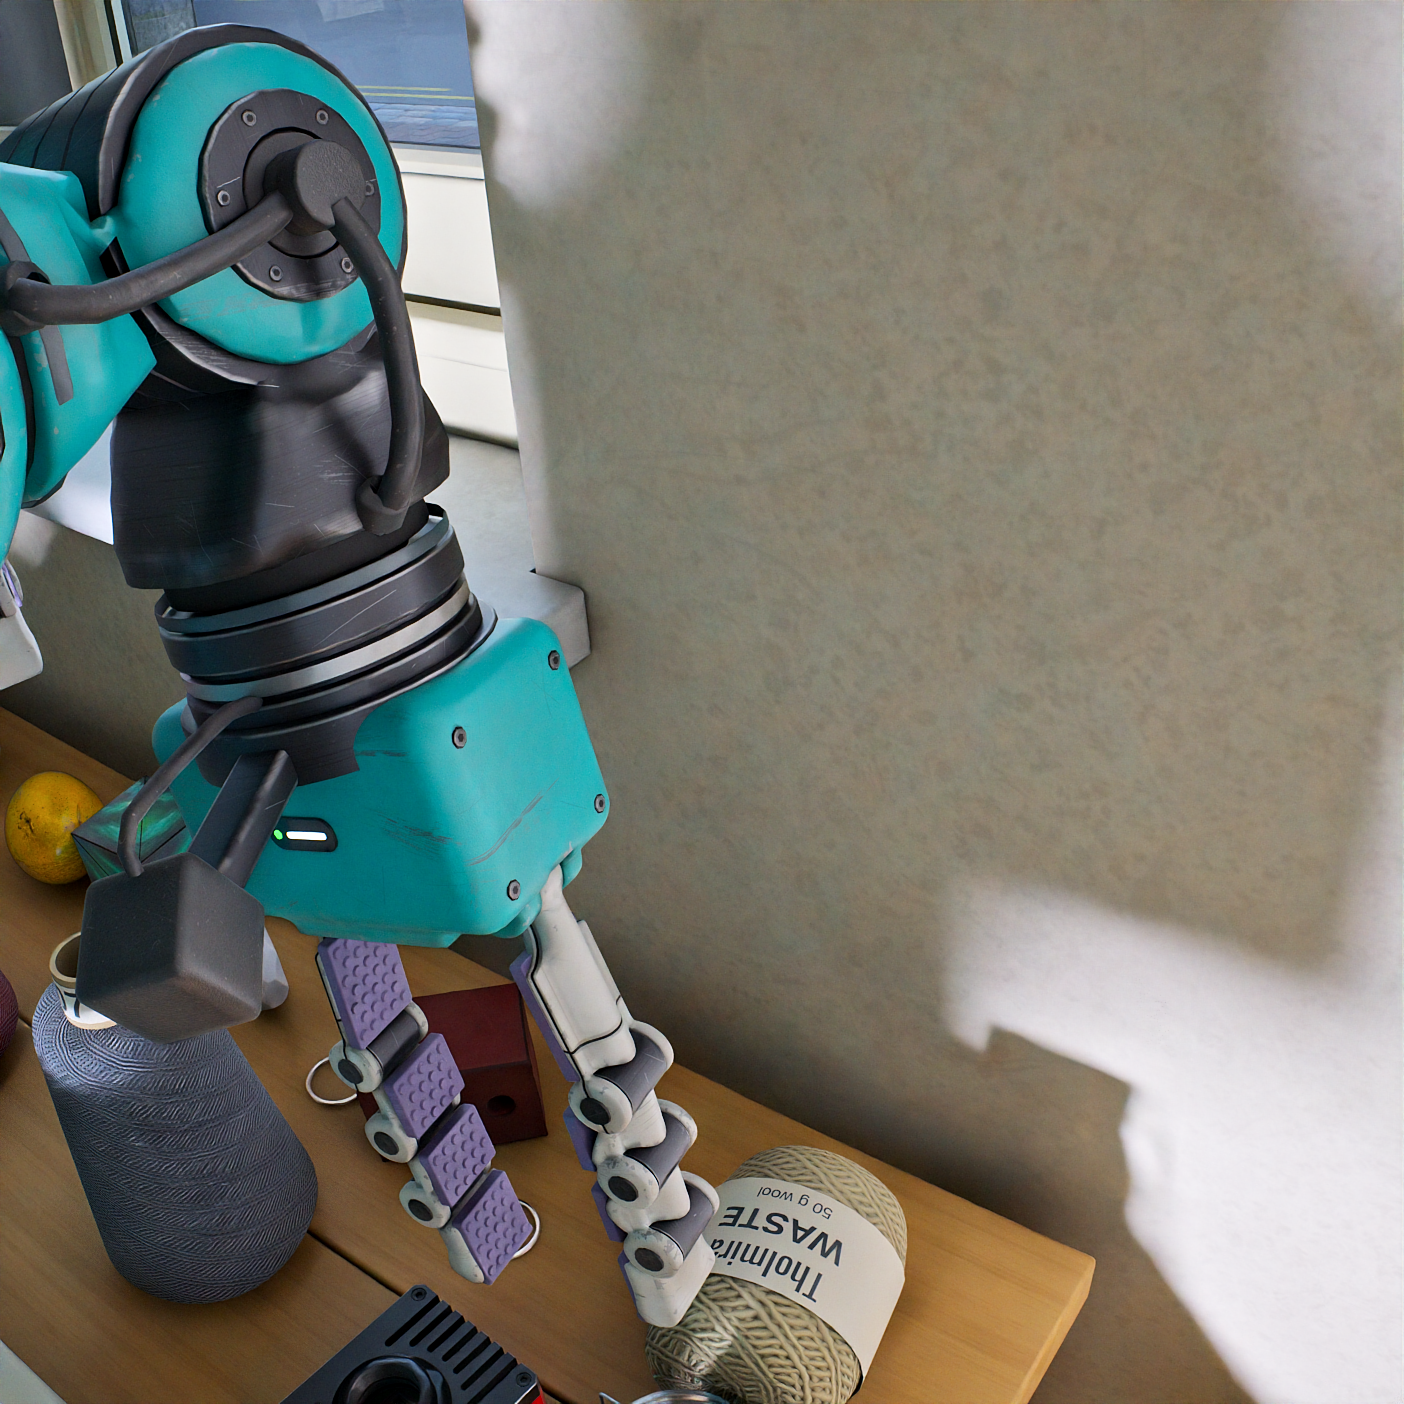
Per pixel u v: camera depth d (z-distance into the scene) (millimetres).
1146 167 343
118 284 200
